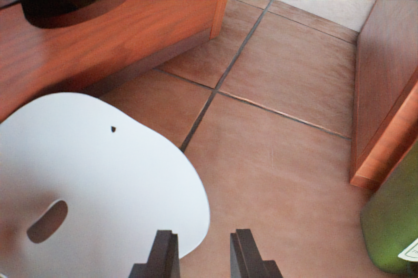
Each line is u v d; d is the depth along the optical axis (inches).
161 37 11.45
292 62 15.71
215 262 8.03
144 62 11.39
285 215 9.84
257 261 3.54
